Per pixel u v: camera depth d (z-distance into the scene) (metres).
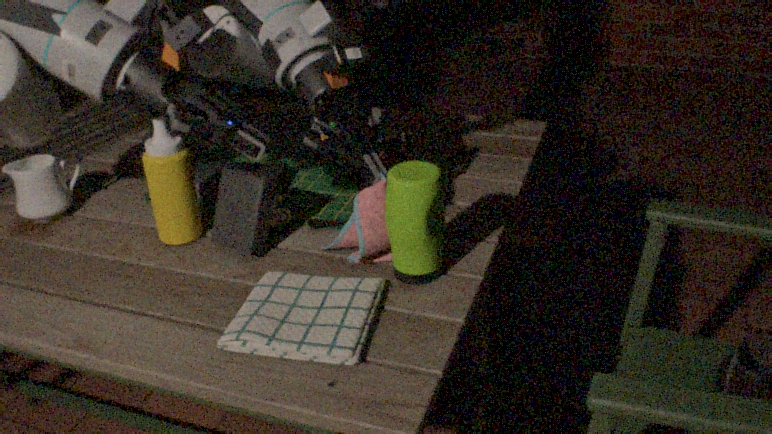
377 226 0.866
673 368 1.161
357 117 0.892
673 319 1.948
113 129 1.298
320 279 0.850
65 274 0.897
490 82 3.814
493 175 1.102
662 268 2.174
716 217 1.137
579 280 2.137
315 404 0.676
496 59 4.188
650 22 3.860
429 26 4.767
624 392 0.800
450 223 0.975
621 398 0.792
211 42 0.966
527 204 1.627
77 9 0.751
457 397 1.720
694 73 3.852
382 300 0.822
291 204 1.037
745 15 3.671
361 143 0.903
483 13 4.604
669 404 0.776
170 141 0.901
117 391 1.778
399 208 0.798
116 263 0.916
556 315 1.990
